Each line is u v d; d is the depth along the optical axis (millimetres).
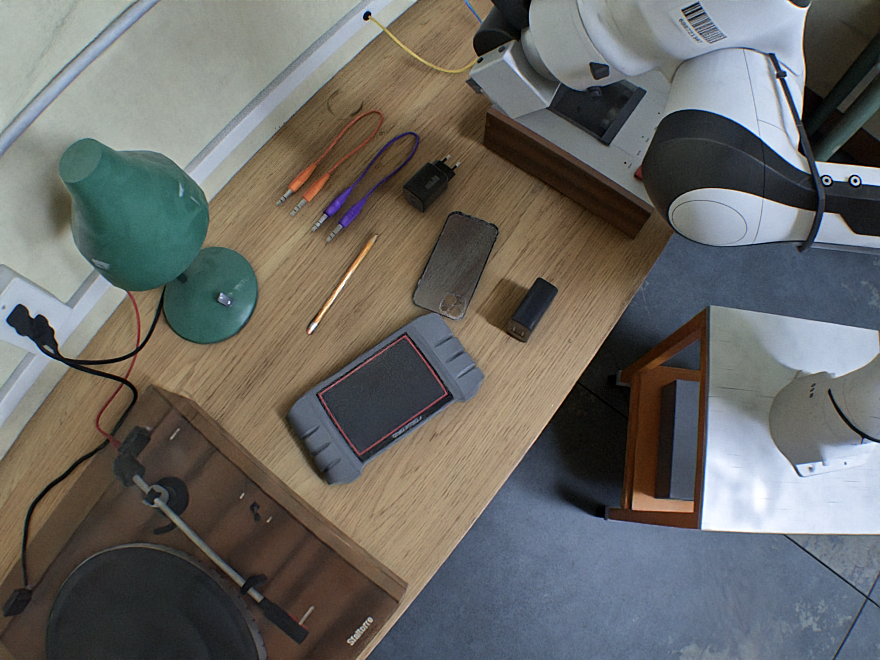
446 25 925
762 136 301
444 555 678
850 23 1394
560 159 746
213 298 757
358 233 809
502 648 1356
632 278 780
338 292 778
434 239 804
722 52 331
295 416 697
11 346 637
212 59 659
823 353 915
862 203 279
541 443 1516
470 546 1440
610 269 784
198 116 704
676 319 1608
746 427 882
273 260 801
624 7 322
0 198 510
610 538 1433
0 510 697
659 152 333
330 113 874
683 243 1679
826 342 920
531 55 410
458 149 847
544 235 802
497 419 727
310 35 786
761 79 314
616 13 329
